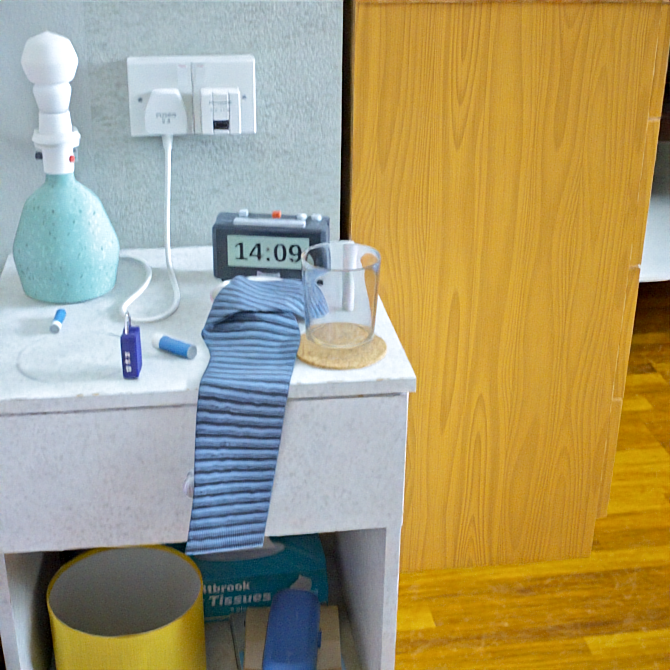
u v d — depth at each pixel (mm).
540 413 1576
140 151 1321
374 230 1424
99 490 1052
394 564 1158
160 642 1219
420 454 1577
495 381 1543
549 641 1520
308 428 1055
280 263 1235
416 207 1419
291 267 1235
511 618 1565
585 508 1658
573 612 1578
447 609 1583
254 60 1260
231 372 1043
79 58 1265
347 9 1362
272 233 1221
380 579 1187
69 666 1240
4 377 1034
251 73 1264
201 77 1257
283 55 1296
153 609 1401
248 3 1266
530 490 1630
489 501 1628
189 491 1036
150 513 1071
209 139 1326
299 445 1062
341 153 1472
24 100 1276
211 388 1017
